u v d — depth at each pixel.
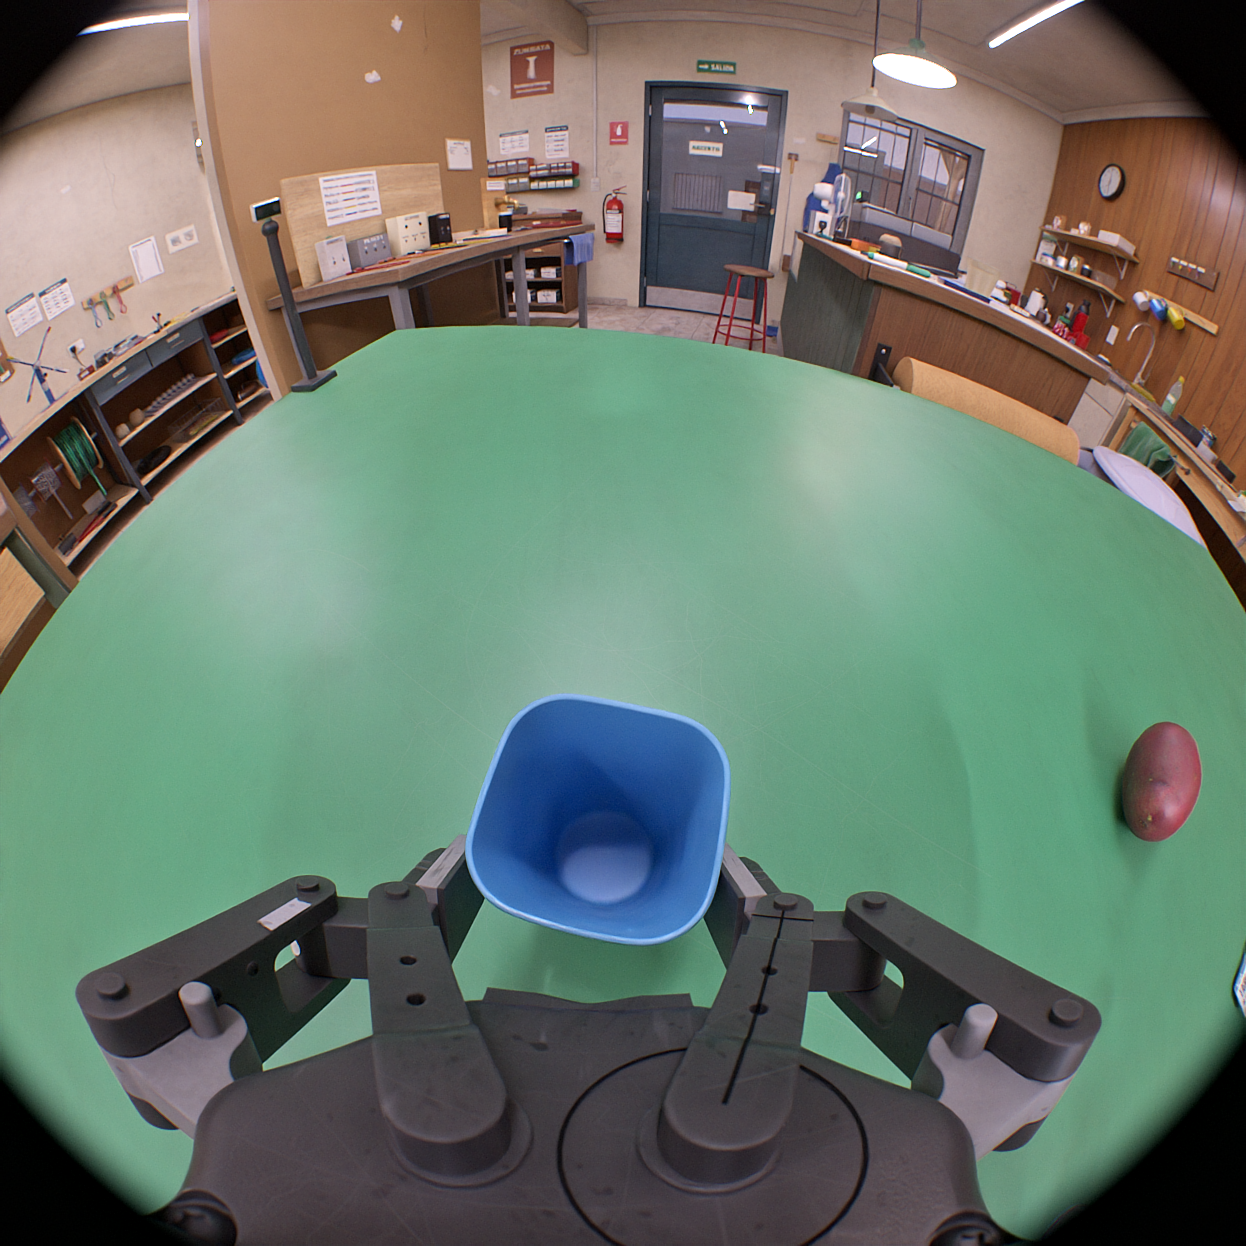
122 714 0.202
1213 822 0.110
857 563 0.302
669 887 0.128
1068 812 0.164
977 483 0.396
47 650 0.228
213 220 2.568
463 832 0.186
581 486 0.356
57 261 0.697
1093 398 1.158
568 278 3.120
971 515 0.353
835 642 0.257
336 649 0.251
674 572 0.294
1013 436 0.512
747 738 0.218
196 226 1.508
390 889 0.070
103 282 1.085
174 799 0.172
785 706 0.229
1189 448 0.602
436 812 0.191
